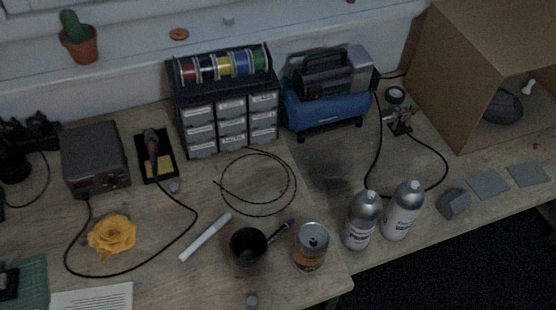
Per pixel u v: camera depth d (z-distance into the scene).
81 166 0.925
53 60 1.021
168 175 1.008
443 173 1.205
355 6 1.228
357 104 1.215
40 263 0.877
